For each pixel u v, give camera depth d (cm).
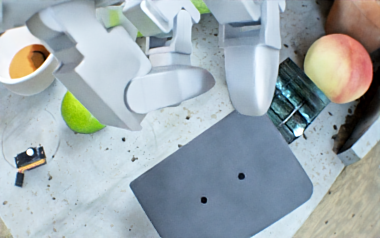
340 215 33.1
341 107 32.6
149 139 28.0
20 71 25.8
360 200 33.3
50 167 25.7
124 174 26.5
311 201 27.8
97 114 11.9
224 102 30.5
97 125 24.6
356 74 26.1
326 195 33.8
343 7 30.2
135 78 10.9
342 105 32.7
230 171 20.2
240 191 19.9
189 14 16.1
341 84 27.5
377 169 33.9
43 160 24.6
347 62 26.6
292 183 18.9
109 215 25.0
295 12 37.5
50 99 28.1
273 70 12.5
